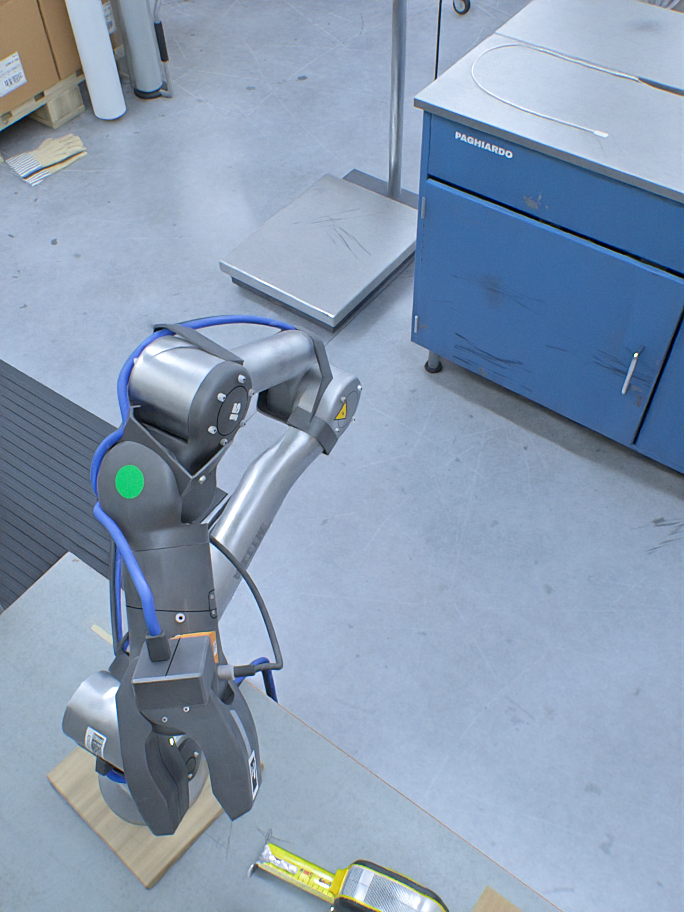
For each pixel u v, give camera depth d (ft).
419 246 6.492
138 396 2.051
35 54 9.348
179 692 1.693
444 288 6.546
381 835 2.749
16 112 9.512
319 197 8.529
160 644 1.719
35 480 6.944
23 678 3.118
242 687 3.065
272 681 3.294
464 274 6.323
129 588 2.067
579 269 5.660
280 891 2.663
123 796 2.746
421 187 6.100
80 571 3.377
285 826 2.777
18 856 2.754
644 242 5.294
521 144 5.295
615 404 6.251
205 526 2.121
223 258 8.031
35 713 3.037
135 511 2.031
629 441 6.408
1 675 3.128
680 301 5.350
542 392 6.634
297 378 2.642
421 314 6.898
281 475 2.671
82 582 3.347
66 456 7.091
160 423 2.071
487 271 6.166
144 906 2.652
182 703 1.703
